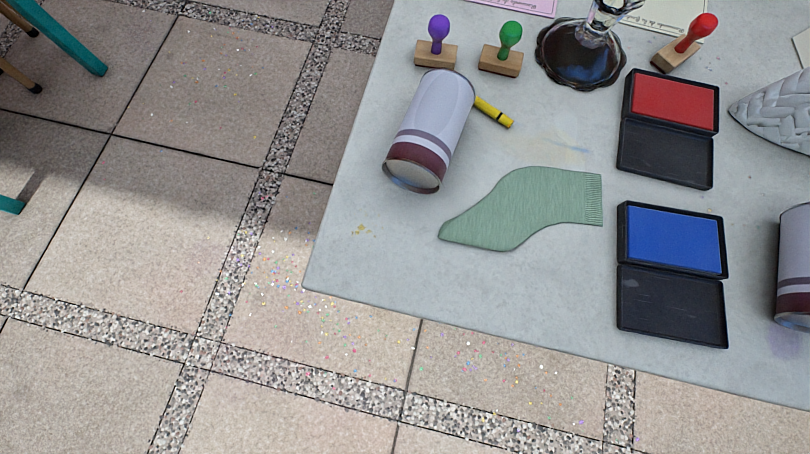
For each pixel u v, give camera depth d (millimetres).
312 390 842
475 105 421
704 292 361
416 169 346
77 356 857
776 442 817
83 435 806
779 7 485
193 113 1069
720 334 348
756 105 399
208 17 1185
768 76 448
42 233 950
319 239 376
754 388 336
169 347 866
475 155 409
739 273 370
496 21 470
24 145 1029
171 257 934
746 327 353
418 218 384
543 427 823
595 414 832
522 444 812
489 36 462
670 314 353
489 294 360
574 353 346
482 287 363
